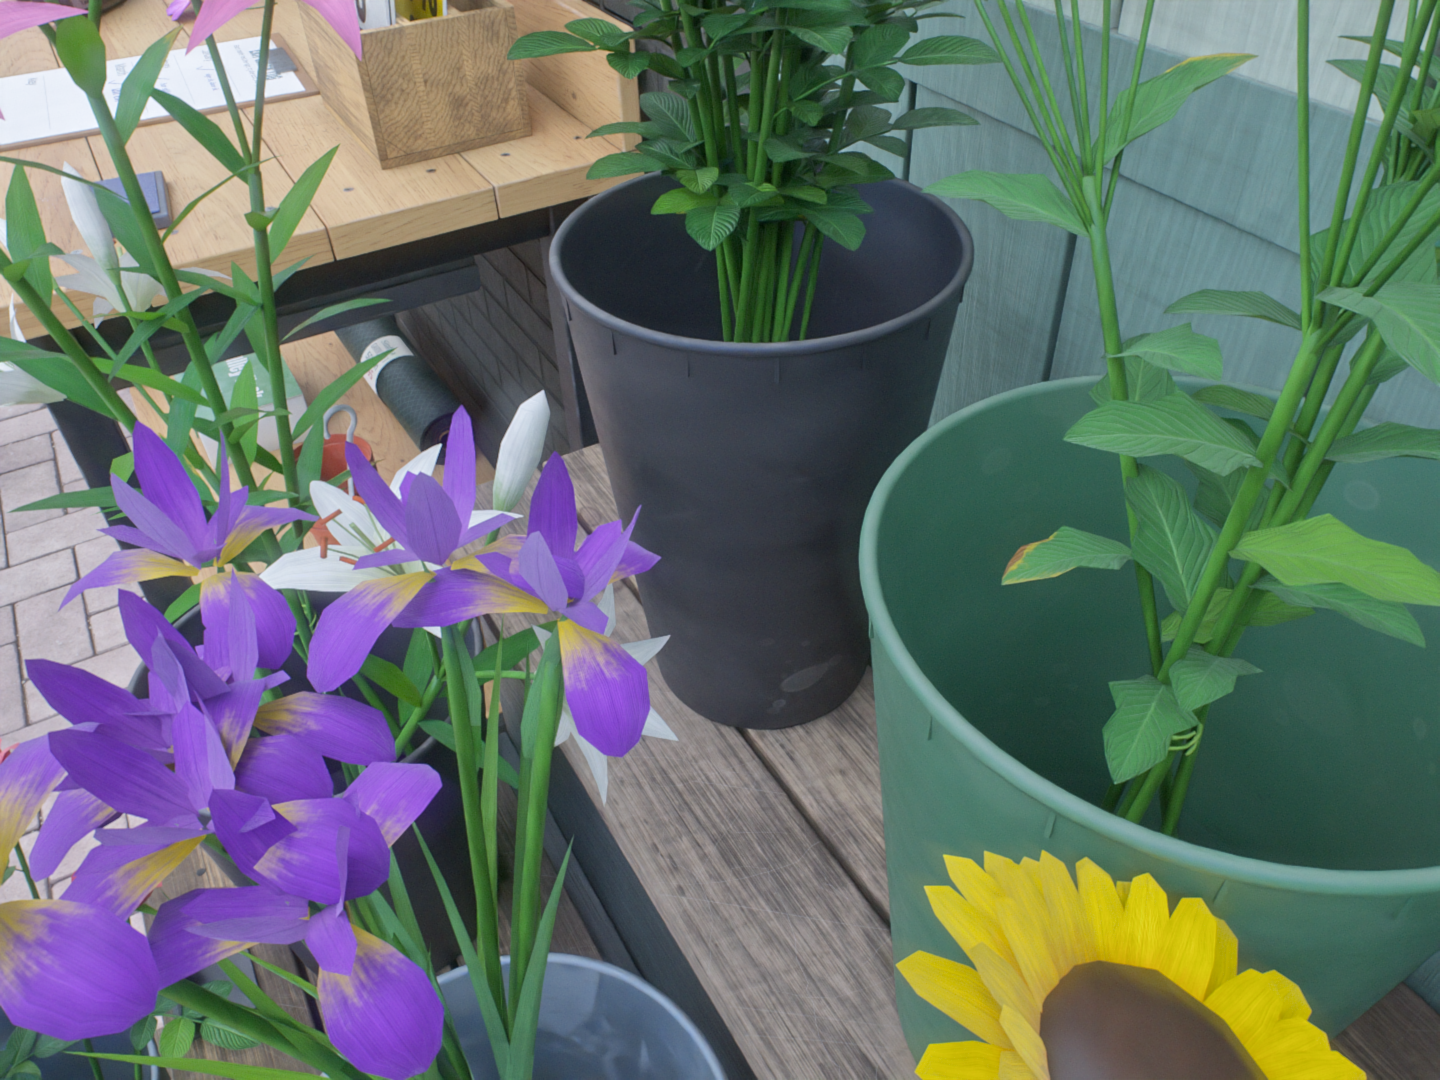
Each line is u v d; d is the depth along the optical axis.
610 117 0.952
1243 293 0.317
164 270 0.495
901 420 0.522
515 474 0.454
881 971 0.553
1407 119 0.281
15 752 0.243
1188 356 0.304
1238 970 0.306
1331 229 0.216
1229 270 0.497
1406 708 0.418
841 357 0.469
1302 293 0.243
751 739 0.674
